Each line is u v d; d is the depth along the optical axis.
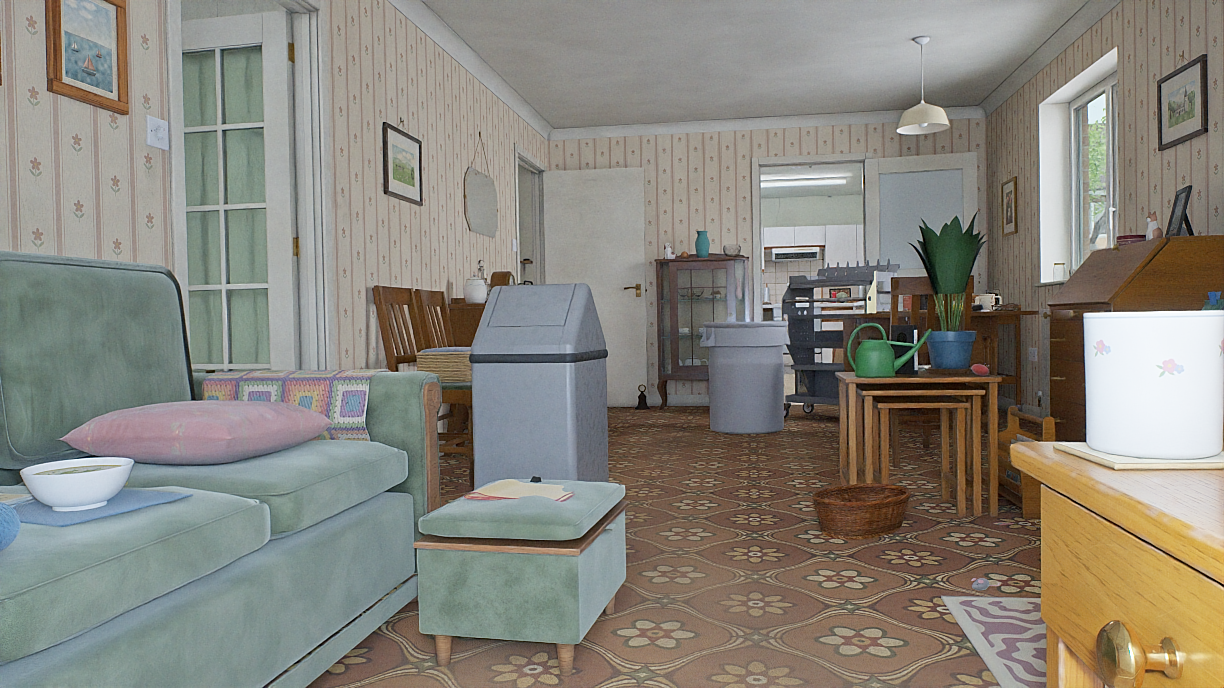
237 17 3.426
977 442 3.008
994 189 6.554
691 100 6.377
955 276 3.168
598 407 2.830
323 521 1.811
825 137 6.936
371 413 2.130
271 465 1.688
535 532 1.696
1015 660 1.731
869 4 4.478
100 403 1.824
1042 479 0.583
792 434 5.270
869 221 6.838
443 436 4.172
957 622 1.978
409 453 2.120
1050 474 0.566
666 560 2.544
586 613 1.745
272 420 1.722
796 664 1.757
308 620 1.606
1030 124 5.686
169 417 1.617
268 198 3.420
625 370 7.075
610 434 5.435
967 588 2.224
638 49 5.157
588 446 2.724
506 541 1.749
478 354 2.673
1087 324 0.574
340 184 3.598
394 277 4.132
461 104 5.134
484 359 2.662
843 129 6.911
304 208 3.442
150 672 1.182
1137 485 0.479
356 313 3.728
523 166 6.885
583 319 2.690
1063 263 5.332
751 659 1.788
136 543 1.184
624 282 7.056
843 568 2.426
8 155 1.975
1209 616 0.380
